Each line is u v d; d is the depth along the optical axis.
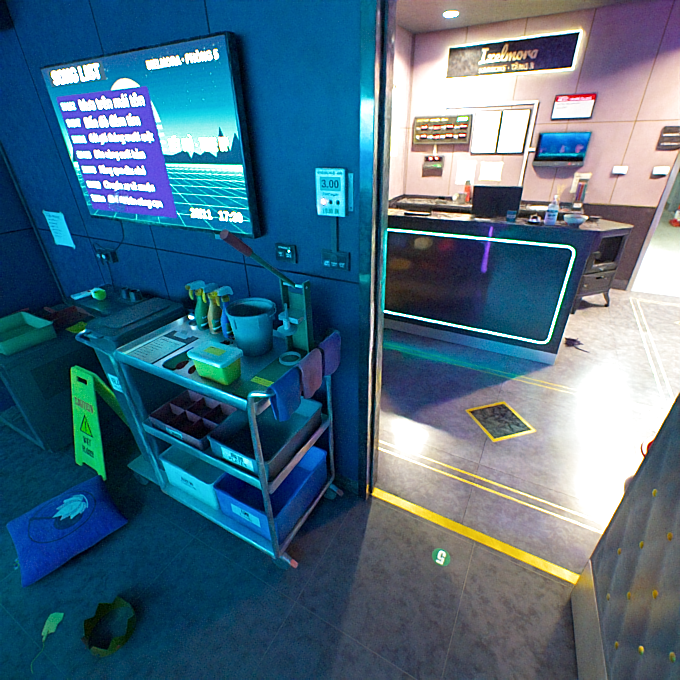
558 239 2.622
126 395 1.561
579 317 3.780
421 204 4.715
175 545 1.752
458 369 2.999
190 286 1.576
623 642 1.031
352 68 1.072
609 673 1.080
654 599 0.929
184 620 1.478
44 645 1.415
